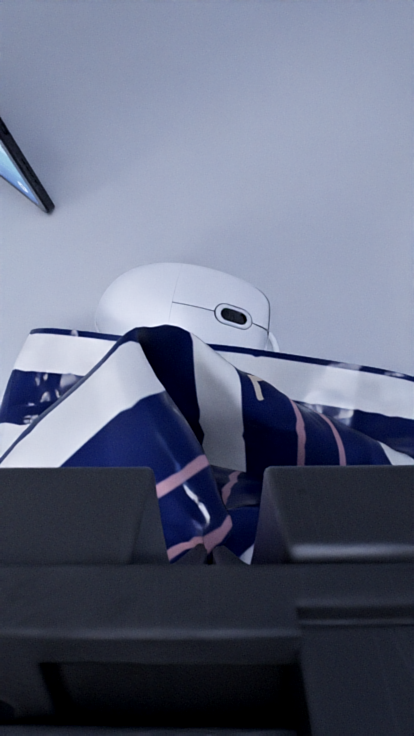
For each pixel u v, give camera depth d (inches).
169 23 15.66
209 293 10.96
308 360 10.90
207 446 9.34
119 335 10.68
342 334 11.67
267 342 11.43
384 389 10.63
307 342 11.70
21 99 15.25
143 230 13.19
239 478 8.10
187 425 6.09
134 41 15.56
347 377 10.86
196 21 15.56
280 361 10.84
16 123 14.94
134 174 13.83
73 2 16.49
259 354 10.76
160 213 13.31
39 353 11.02
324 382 10.91
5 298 12.96
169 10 15.86
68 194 13.85
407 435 9.97
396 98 13.75
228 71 14.72
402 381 10.58
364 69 14.21
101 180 13.88
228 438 8.83
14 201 13.97
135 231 13.21
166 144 14.05
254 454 8.84
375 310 11.78
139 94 14.79
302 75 14.37
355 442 8.54
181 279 11.02
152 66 15.11
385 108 13.68
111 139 14.33
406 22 14.65
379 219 12.56
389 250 12.25
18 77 15.59
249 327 11.13
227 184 13.39
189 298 10.82
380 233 12.43
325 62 14.45
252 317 11.19
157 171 13.78
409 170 12.94
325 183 13.08
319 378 10.91
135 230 13.22
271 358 10.80
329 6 15.19
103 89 15.01
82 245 13.24
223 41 15.15
